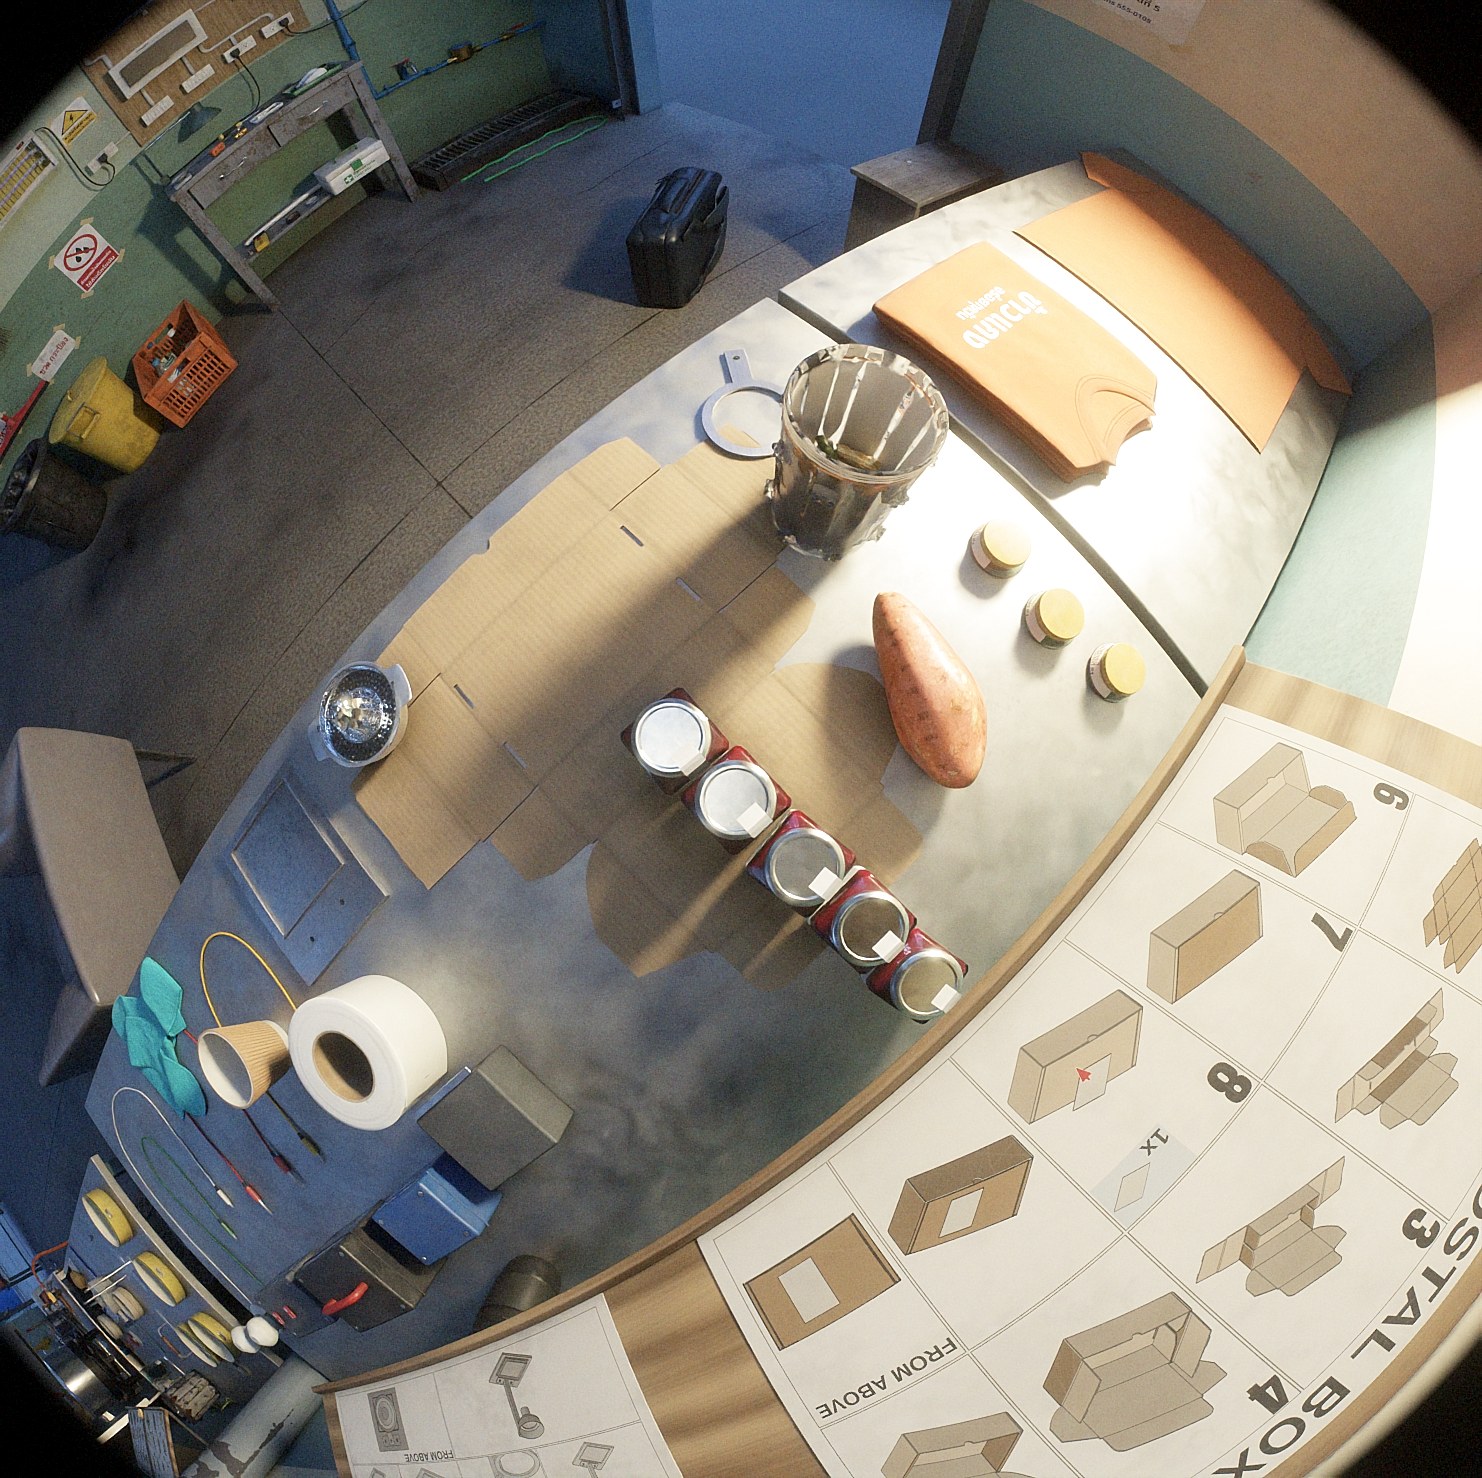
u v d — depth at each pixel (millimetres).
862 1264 212
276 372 1554
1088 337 646
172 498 1513
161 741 1430
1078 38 523
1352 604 462
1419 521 375
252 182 1127
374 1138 584
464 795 621
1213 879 239
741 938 609
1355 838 190
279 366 1557
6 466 993
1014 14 551
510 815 623
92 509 1429
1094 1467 71
